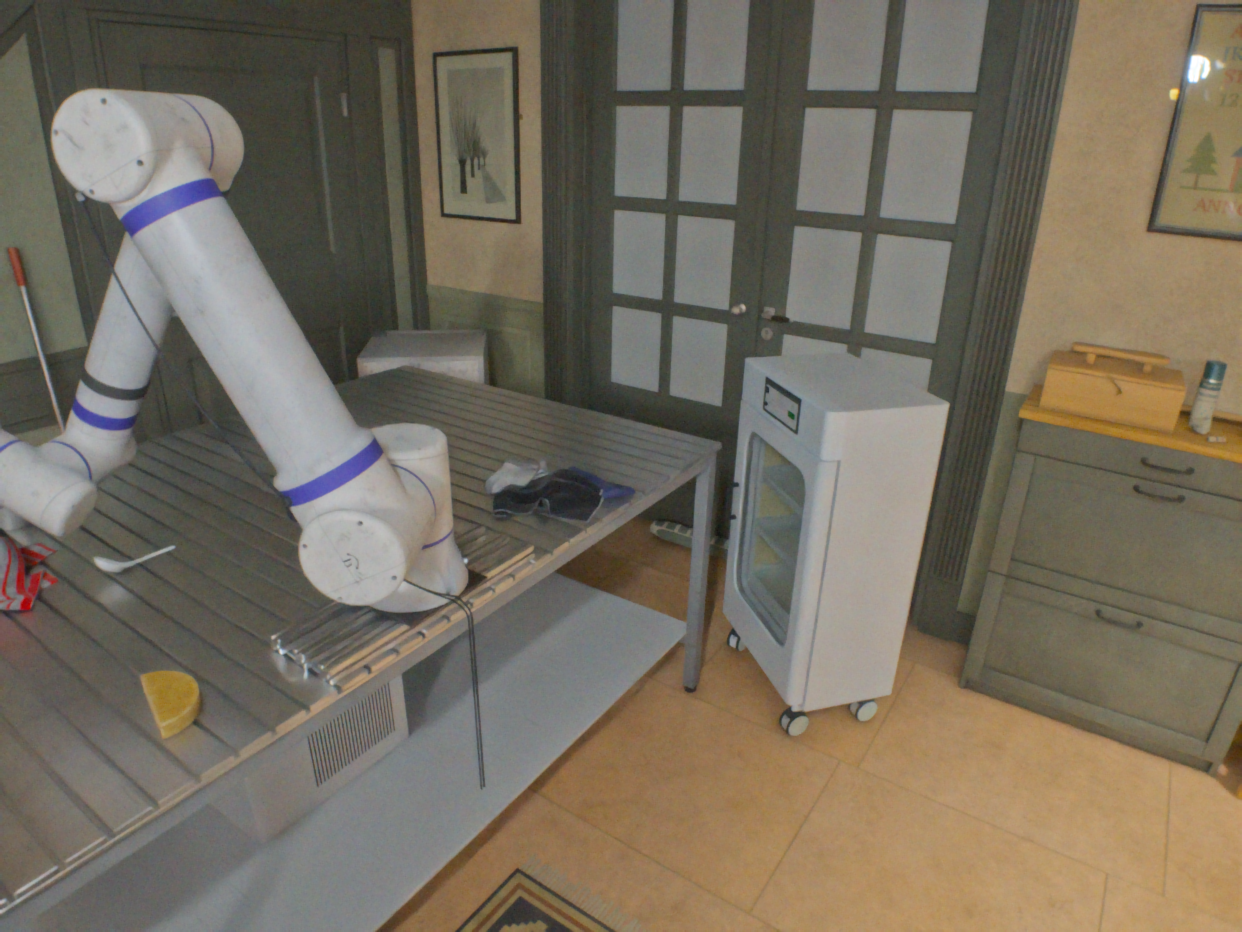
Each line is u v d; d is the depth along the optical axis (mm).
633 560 3291
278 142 2981
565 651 2323
